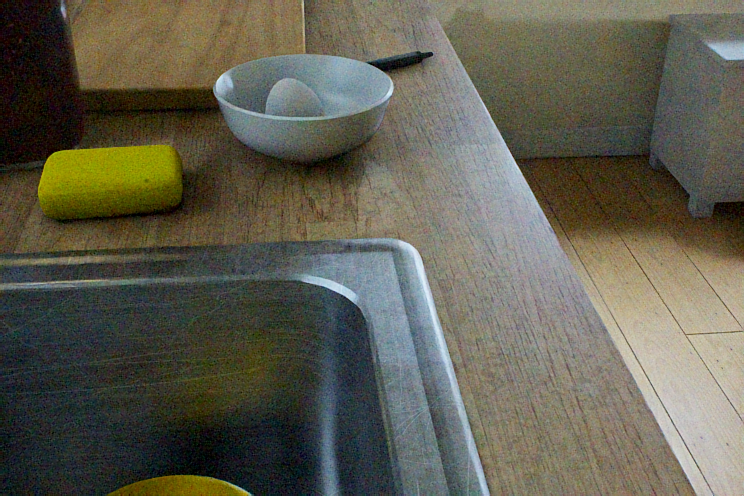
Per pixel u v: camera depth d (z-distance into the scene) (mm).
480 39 2631
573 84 2730
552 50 2670
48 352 556
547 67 2695
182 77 775
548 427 442
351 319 538
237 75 708
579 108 2772
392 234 596
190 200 632
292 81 654
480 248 583
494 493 405
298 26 896
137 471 602
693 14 2589
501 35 2632
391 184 657
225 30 883
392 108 776
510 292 541
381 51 898
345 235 595
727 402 1869
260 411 591
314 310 555
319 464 601
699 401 1871
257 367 576
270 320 562
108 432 586
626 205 2583
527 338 502
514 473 415
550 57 2680
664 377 1935
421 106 780
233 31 880
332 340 557
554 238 595
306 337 566
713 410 1848
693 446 1759
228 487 564
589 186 2679
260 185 653
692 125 2497
